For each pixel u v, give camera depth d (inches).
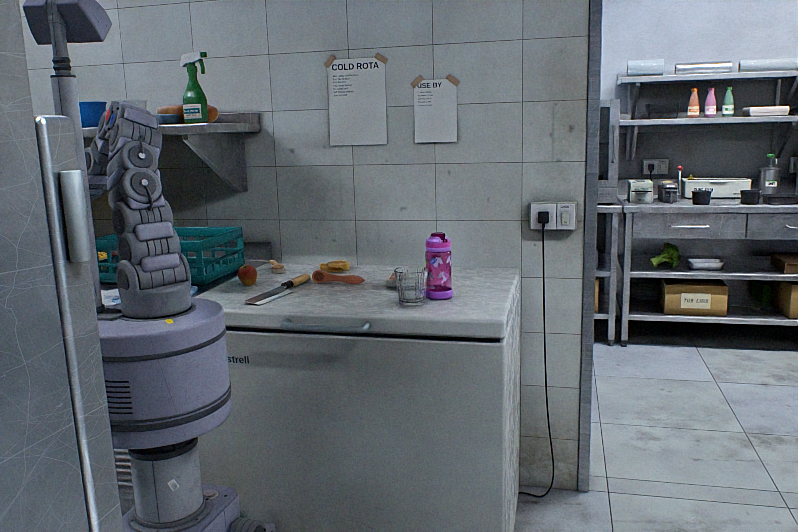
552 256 92.34
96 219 108.20
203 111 85.93
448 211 94.48
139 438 58.14
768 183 157.79
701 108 167.09
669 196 155.59
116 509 19.94
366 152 95.56
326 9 92.86
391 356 69.16
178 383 58.49
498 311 68.50
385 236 97.37
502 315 67.13
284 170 98.99
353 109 94.60
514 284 80.20
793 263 148.28
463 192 93.46
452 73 90.61
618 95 171.01
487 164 91.93
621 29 167.79
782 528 87.43
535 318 94.61
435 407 69.15
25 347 16.33
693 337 165.11
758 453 107.22
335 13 92.68
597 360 151.38
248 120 98.17
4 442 15.76
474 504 70.31
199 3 96.96
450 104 91.37
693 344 160.00
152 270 61.10
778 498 94.36
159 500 63.19
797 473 100.78
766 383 135.23
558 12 86.00
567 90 87.62
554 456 98.00
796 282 151.18
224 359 63.44
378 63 92.56
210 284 86.35
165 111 90.31
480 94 90.30
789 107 162.47
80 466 18.69
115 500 19.89
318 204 98.80
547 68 87.66
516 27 87.54
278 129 97.95
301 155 97.92
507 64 88.72
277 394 73.22
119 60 101.70
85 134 87.72
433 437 69.88
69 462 17.87
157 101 101.57
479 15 88.32
